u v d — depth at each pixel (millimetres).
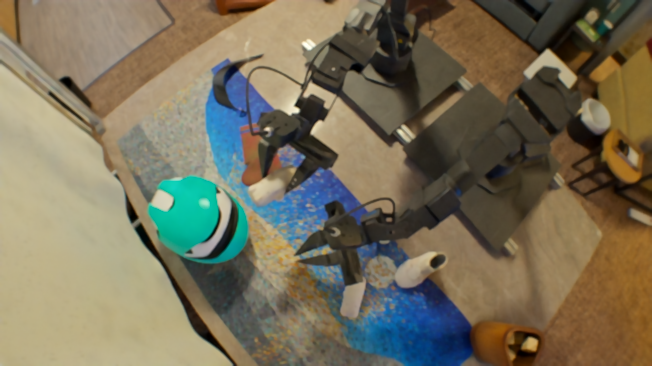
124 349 403
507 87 1930
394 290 748
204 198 631
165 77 962
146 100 931
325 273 762
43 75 605
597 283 1479
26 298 274
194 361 546
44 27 2222
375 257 776
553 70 414
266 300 736
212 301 731
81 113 792
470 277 758
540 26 1836
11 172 378
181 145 874
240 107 906
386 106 880
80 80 1949
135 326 482
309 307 733
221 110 913
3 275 256
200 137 883
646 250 1535
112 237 618
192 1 2198
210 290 740
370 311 731
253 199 565
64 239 420
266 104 920
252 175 840
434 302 737
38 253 337
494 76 1958
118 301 478
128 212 1398
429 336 708
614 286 1465
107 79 1940
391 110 876
